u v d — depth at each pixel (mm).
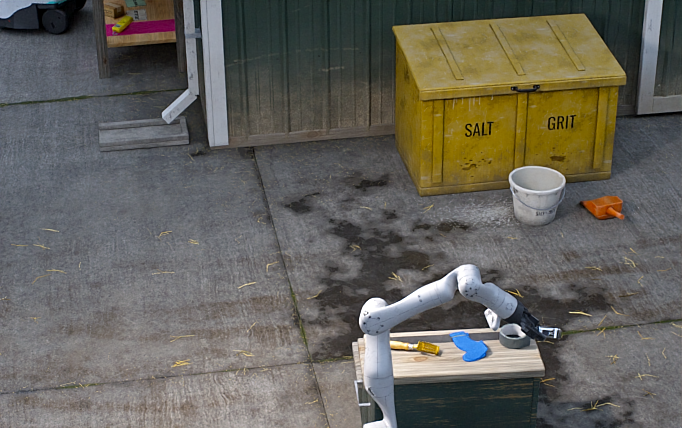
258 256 6392
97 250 6458
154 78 8320
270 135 7443
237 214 6759
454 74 6676
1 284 6189
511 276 6203
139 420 5277
